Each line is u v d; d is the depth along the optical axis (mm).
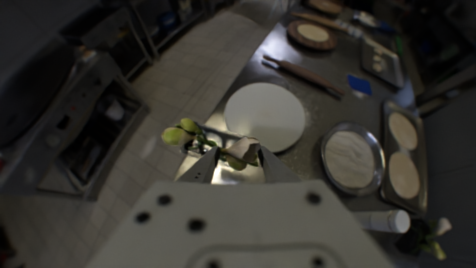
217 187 71
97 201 1106
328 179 423
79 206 1071
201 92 1572
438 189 365
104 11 1076
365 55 665
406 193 390
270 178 132
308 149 459
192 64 1754
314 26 698
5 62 644
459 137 337
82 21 1041
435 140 437
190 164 439
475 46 1002
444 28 1414
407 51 2193
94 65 744
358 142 451
